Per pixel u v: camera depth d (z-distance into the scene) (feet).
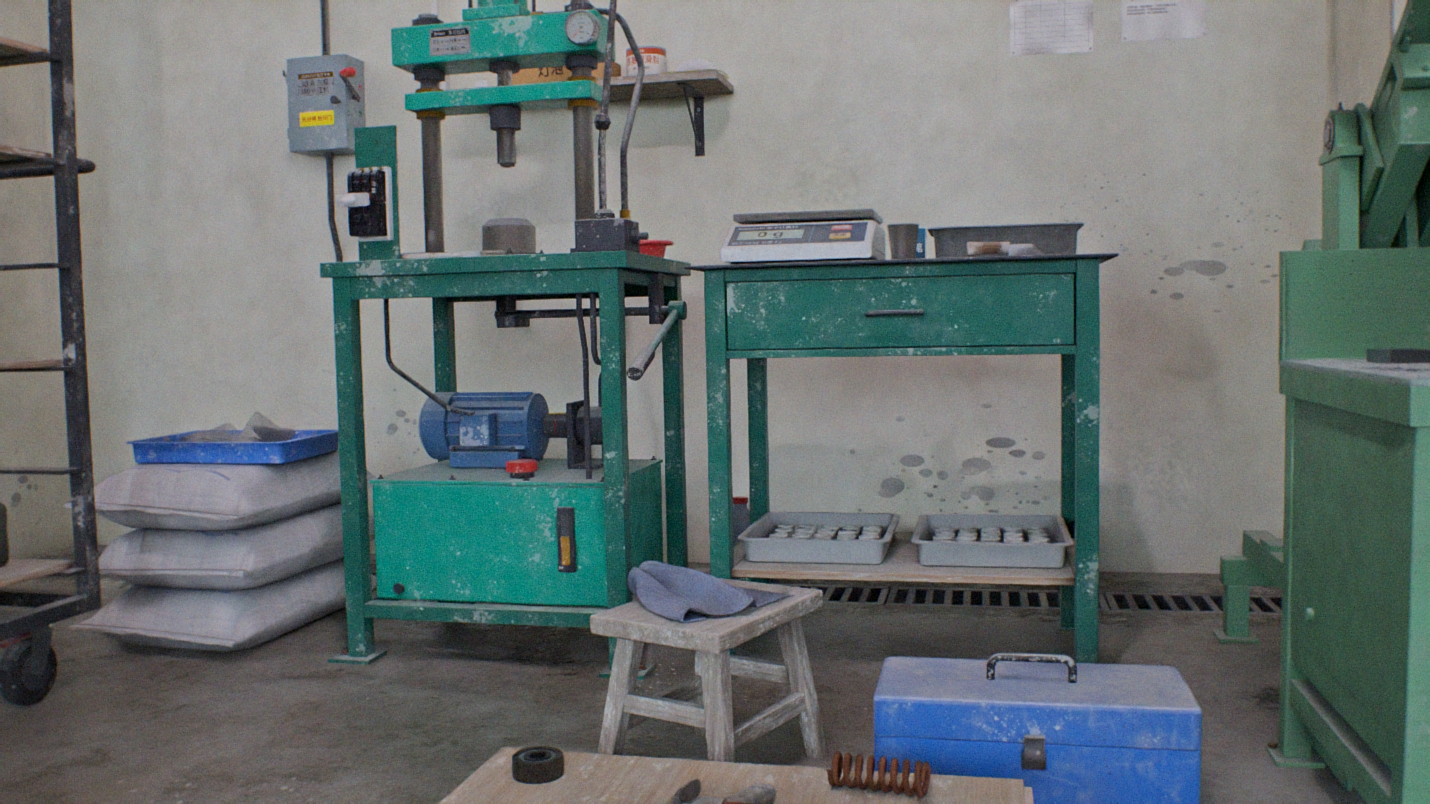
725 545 7.401
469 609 7.617
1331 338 5.607
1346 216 6.051
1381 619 4.289
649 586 5.693
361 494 7.774
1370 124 5.971
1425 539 3.935
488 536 7.704
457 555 7.763
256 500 8.013
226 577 7.929
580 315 7.499
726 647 5.155
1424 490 3.925
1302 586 5.383
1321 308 5.607
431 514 7.784
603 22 7.748
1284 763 5.598
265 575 8.056
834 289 7.136
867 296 7.095
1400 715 4.040
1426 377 3.909
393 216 8.033
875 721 5.147
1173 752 4.860
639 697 5.471
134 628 8.016
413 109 7.987
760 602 5.642
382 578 7.900
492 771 4.583
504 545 7.683
